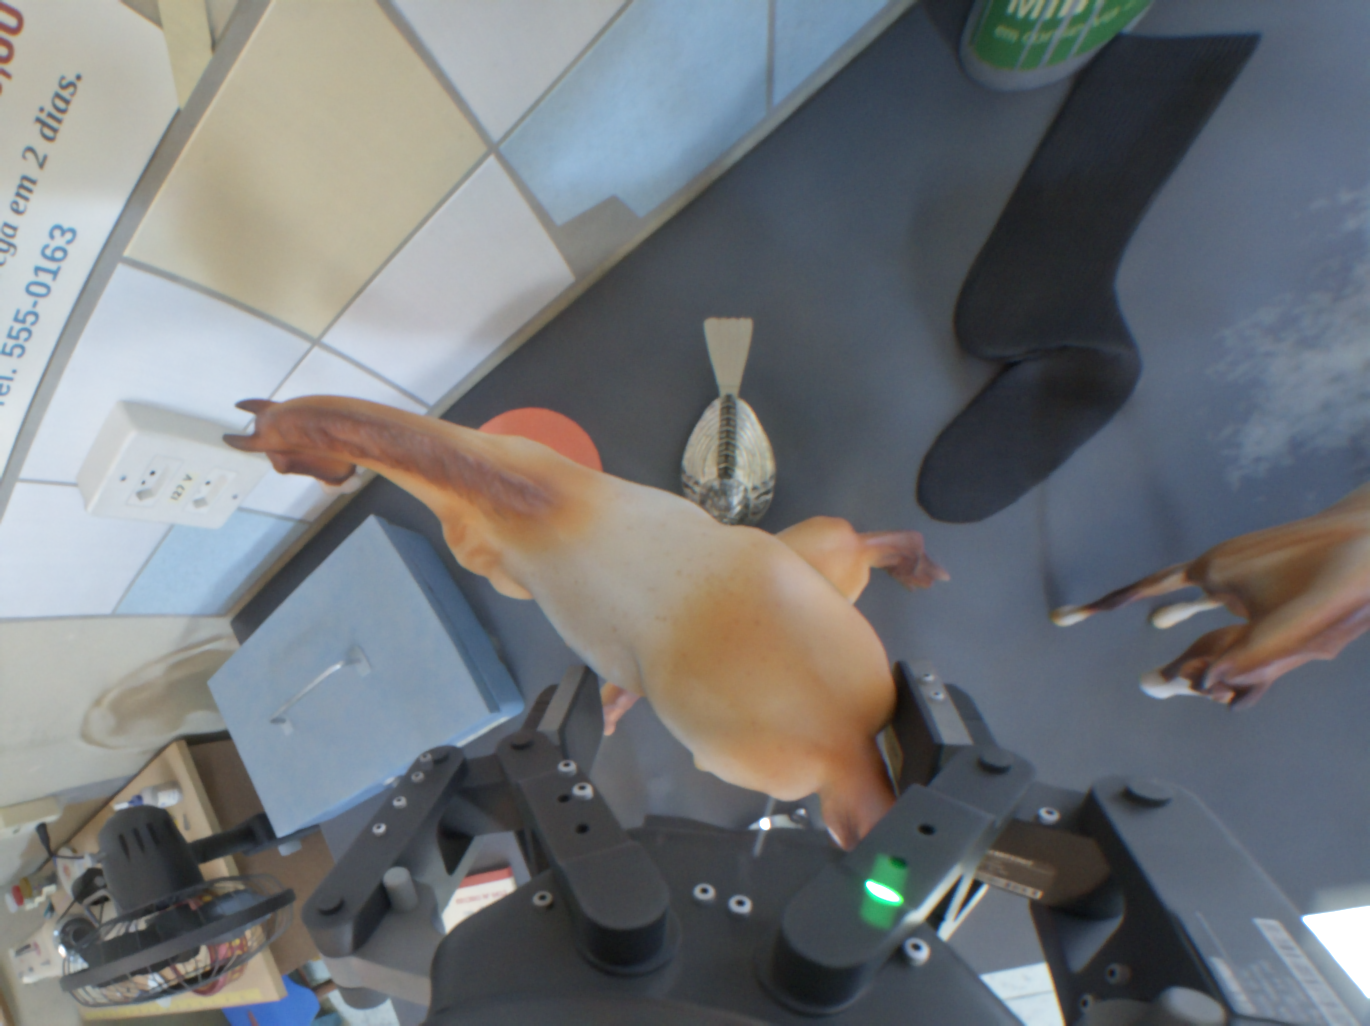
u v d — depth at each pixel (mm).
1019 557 127
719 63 100
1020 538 124
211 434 323
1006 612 139
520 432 334
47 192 148
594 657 114
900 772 67
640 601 94
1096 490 92
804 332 170
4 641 508
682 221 187
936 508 151
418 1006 569
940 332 118
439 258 225
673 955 59
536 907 78
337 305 254
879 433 162
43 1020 1688
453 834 126
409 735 414
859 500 184
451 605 394
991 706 155
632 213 189
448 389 351
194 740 1082
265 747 537
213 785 1023
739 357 183
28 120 116
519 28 98
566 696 118
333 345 286
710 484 225
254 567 544
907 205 103
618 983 61
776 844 60
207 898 985
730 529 78
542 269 236
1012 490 119
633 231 203
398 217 195
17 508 344
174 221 179
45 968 1085
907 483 160
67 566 432
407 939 95
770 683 75
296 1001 1403
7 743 742
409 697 405
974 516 137
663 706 94
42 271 187
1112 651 103
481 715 364
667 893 58
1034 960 149
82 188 151
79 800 1157
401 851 103
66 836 1447
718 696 83
